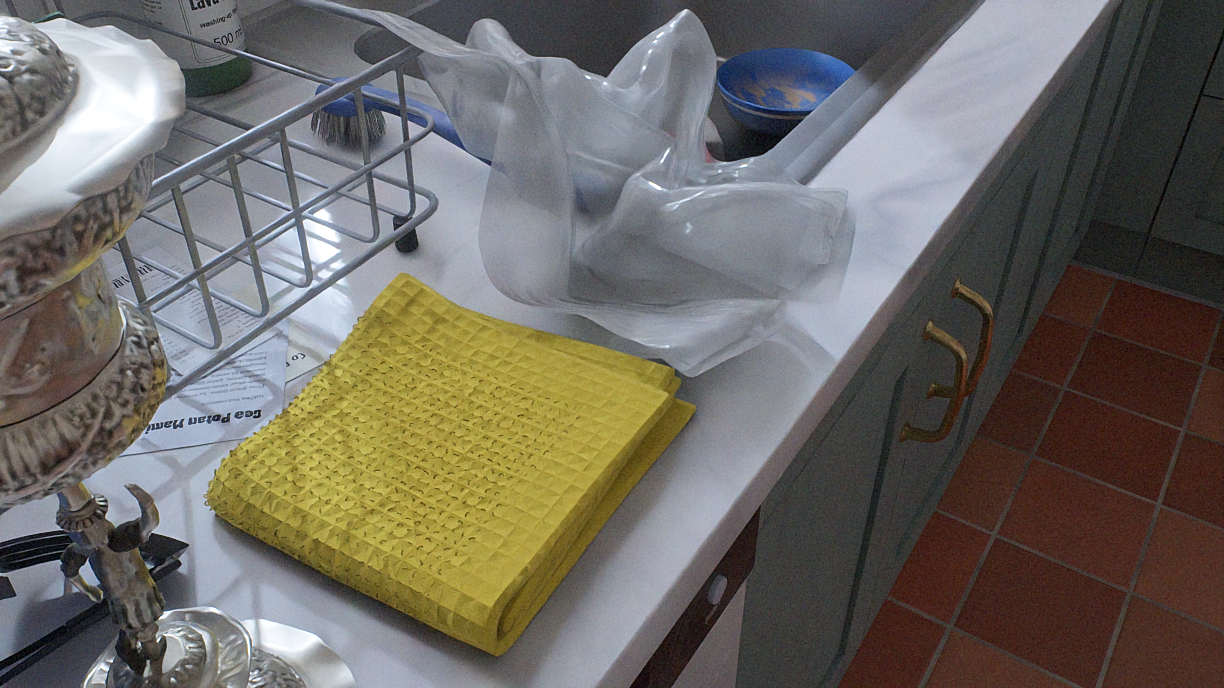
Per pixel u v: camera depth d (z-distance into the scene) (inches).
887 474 39.47
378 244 22.45
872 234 24.17
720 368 20.56
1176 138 71.89
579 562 16.88
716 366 20.61
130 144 7.97
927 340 36.82
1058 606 58.55
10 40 8.13
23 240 7.51
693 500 17.88
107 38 9.54
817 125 28.16
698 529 17.38
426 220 24.94
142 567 11.81
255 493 17.08
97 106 8.29
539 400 18.73
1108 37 51.53
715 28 46.83
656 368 19.59
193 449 19.04
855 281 22.75
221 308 22.27
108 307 9.50
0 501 9.14
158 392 10.00
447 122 26.10
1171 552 61.38
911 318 33.10
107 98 8.42
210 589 16.58
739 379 20.30
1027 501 64.63
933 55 31.73
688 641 21.77
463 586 15.34
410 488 17.13
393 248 24.03
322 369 19.44
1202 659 55.77
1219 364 74.37
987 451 68.03
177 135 28.48
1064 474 66.35
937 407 46.50
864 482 37.72
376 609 16.23
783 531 28.34
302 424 18.27
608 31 45.05
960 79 30.41
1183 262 78.97
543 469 17.32
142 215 23.66
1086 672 55.27
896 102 29.34
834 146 27.17
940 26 33.04
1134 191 75.53
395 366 19.51
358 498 16.94
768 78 43.15
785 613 33.87
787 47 45.30
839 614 43.29
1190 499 64.55
